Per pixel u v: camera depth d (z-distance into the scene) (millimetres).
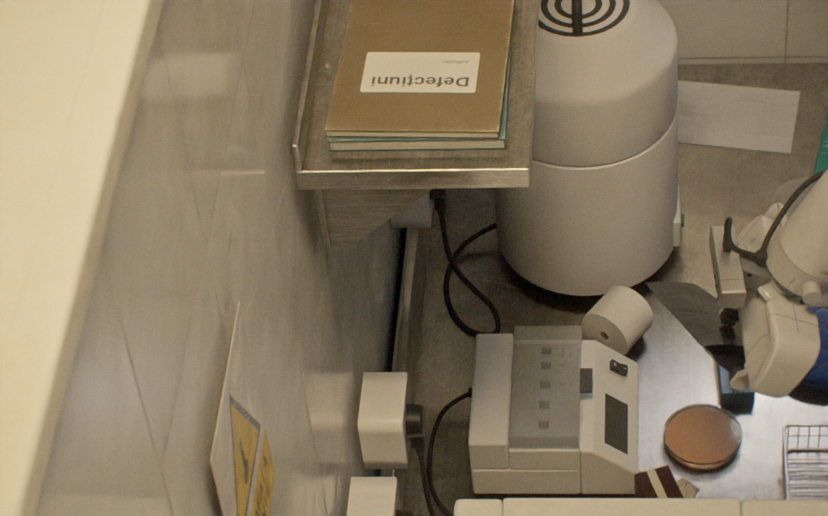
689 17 2883
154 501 1306
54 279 1023
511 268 2679
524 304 2633
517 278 2666
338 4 1933
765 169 2764
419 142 1777
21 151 1092
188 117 1412
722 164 2778
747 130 2819
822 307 2559
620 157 2454
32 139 1097
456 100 1793
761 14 2868
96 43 1149
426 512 2417
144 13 1167
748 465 2421
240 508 1533
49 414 973
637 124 2430
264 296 1686
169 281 1353
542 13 2424
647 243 2579
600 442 2364
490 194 2779
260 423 1615
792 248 2038
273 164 1731
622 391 2439
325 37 1901
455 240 2724
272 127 1728
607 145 2435
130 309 1250
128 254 1246
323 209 1911
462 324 2610
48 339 994
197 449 1432
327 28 1910
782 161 2772
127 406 1241
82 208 1057
